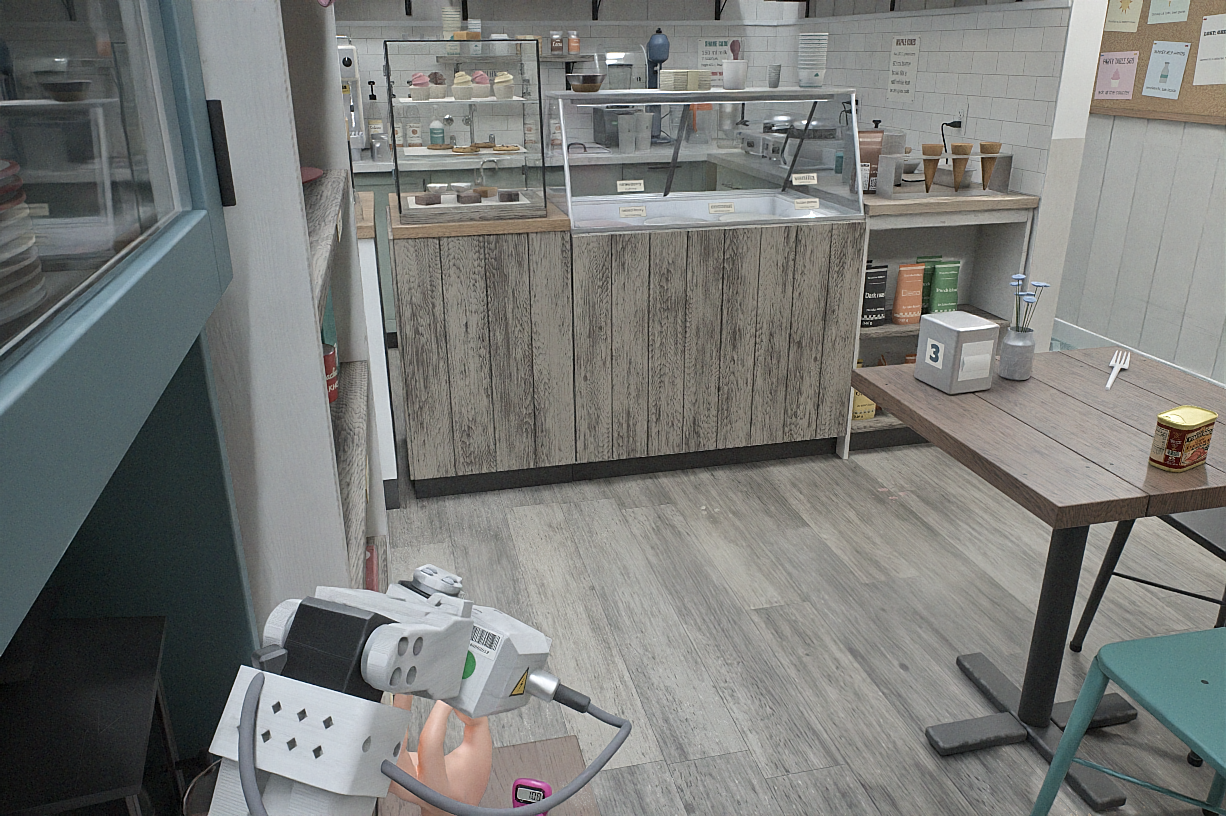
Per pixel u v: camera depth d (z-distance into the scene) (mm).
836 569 2643
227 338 647
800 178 2990
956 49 3510
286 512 701
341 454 1297
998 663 2235
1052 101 3035
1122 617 2410
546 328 2902
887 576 2606
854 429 3317
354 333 1671
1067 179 3128
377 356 2814
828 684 2166
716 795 1846
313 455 691
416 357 2839
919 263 3350
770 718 2057
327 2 1173
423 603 384
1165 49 3899
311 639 311
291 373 665
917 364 1892
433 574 407
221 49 584
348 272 1631
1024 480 1457
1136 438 1609
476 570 2652
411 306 2781
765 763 1928
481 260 2780
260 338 652
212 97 592
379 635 308
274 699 300
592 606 2476
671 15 4911
